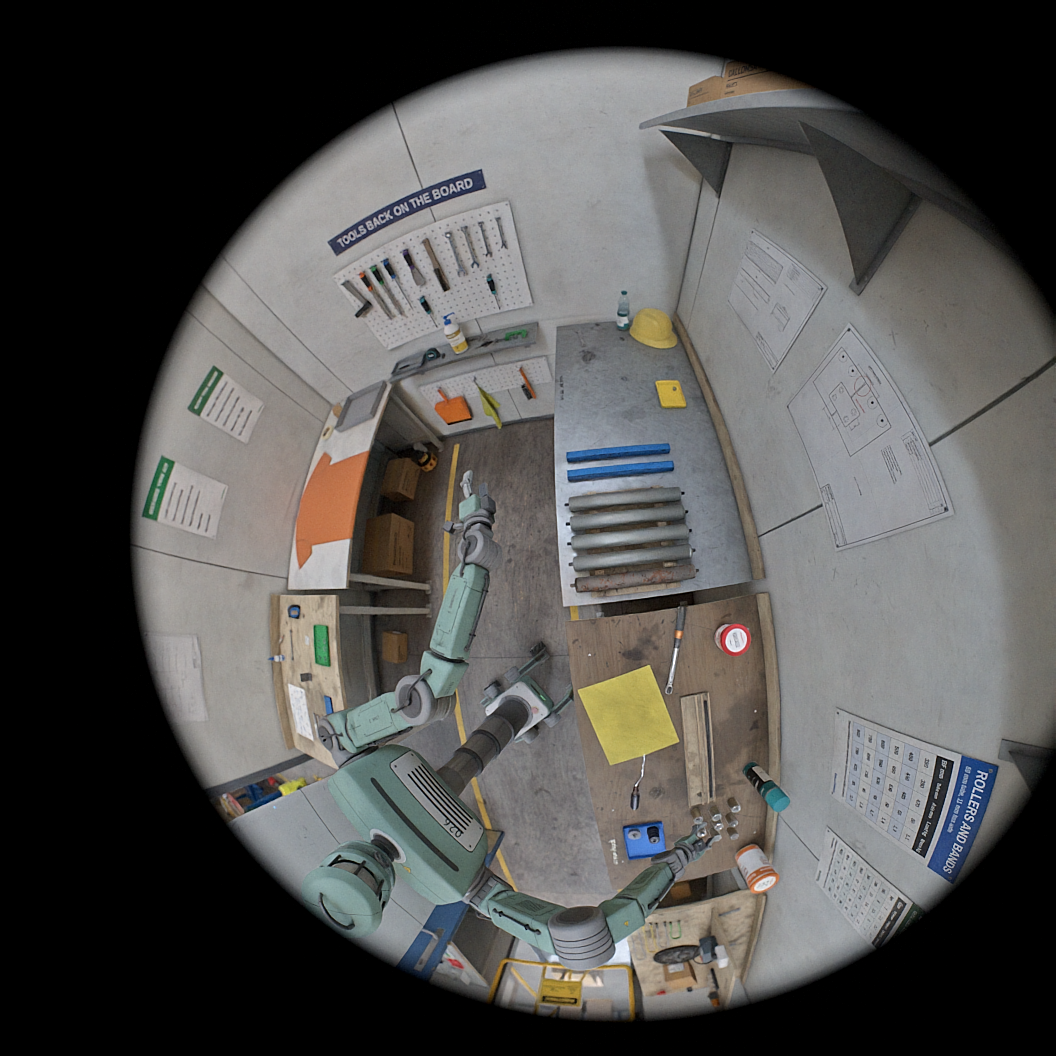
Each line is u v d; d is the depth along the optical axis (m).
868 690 0.369
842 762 0.383
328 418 1.142
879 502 0.362
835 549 0.496
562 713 1.476
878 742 0.302
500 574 1.701
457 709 1.439
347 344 0.839
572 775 1.353
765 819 0.610
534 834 1.180
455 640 0.409
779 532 0.727
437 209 0.437
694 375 1.108
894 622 0.330
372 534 1.472
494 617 1.625
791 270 0.385
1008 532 0.123
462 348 1.077
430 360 1.092
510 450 1.945
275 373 0.631
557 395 1.056
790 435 0.607
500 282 0.868
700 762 0.685
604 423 1.018
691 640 0.816
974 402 0.143
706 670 0.790
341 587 0.867
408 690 0.340
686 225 0.690
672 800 0.656
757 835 0.587
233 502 0.500
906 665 0.288
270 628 0.660
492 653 1.562
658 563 0.867
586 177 0.465
